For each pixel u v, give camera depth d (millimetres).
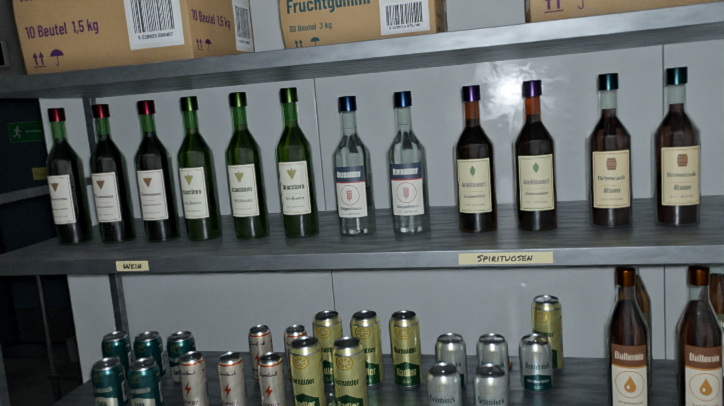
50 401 3875
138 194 1688
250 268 1128
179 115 1622
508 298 1506
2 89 1182
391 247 1094
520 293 1498
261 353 1435
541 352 1280
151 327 1749
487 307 1522
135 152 1669
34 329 4932
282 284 1636
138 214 1698
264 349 1436
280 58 1050
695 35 1118
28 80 1166
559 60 1391
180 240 1315
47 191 1469
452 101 1459
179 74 1096
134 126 1657
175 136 1635
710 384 1085
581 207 1324
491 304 1518
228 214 1638
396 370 1365
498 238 1098
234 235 1322
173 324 1731
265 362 1258
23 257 1270
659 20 912
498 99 1435
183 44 1167
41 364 4500
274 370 1258
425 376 1430
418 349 1358
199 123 1613
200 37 1194
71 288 1787
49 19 1230
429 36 989
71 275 1780
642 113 1371
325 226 1341
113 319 1773
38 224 4764
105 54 1212
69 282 1785
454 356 1323
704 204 1254
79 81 1143
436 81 1460
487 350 1305
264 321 1666
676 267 1408
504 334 1523
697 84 1338
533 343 1285
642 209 1253
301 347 1229
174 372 1487
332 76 1481
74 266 1212
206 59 1080
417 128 1488
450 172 1487
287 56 1047
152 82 1189
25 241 4816
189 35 1161
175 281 1707
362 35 1138
